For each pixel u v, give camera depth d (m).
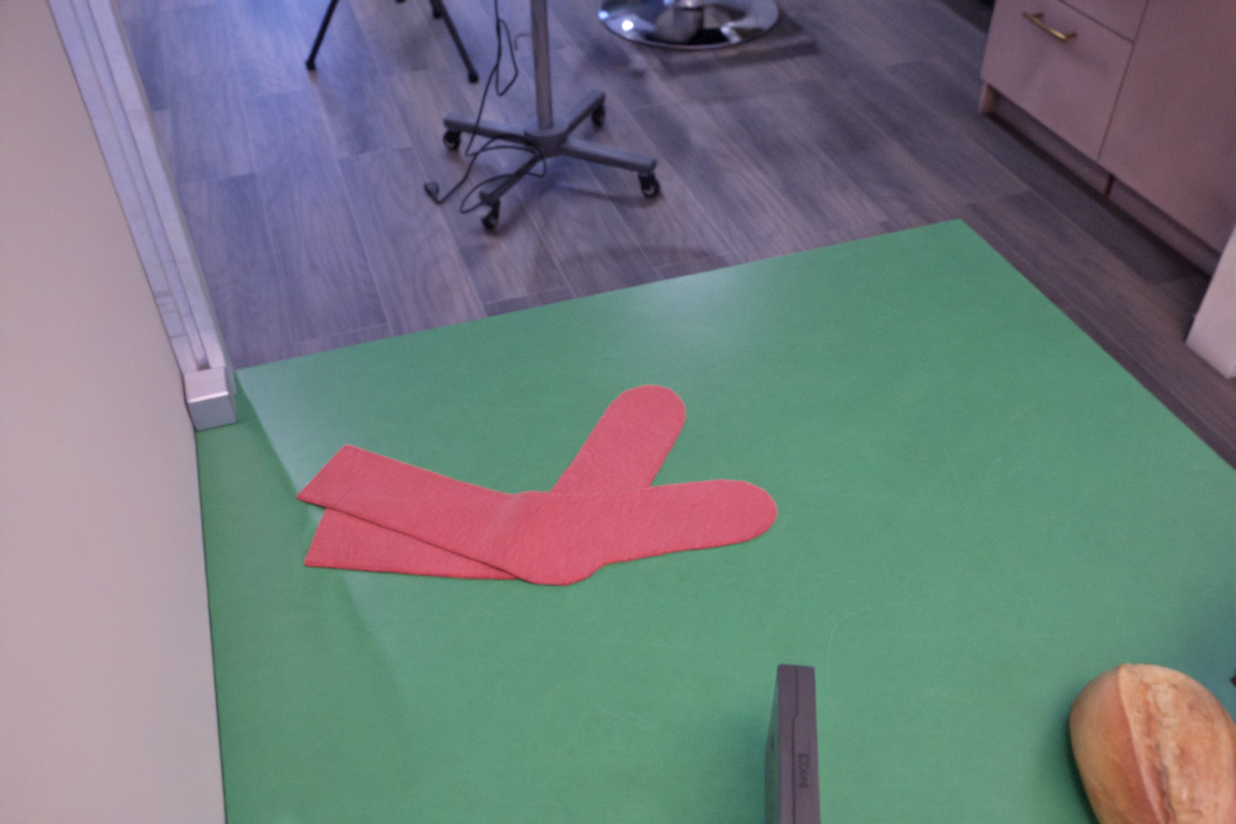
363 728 0.743
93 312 0.661
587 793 0.707
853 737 0.736
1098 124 2.551
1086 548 0.859
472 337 1.066
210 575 0.844
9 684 0.376
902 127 2.940
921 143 2.873
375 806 0.701
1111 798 0.650
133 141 0.837
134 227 0.871
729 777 0.714
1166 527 0.875
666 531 0.871
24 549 0.426
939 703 0.755
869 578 0.838
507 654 0.788
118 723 0.501
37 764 0.385
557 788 0.709
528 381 1.016
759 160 2.811
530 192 2.699
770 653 0.787
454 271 2.445
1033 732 0.738
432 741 0.735
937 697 0.759
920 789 0.707
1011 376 1.017
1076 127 2.623
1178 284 2.390
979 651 0.787
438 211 2.635
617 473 0.920
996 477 0.918
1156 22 2.319
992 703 0.755
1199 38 2.223
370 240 2.542
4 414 0.442
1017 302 1.103
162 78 3.195
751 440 0.954
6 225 0.512
